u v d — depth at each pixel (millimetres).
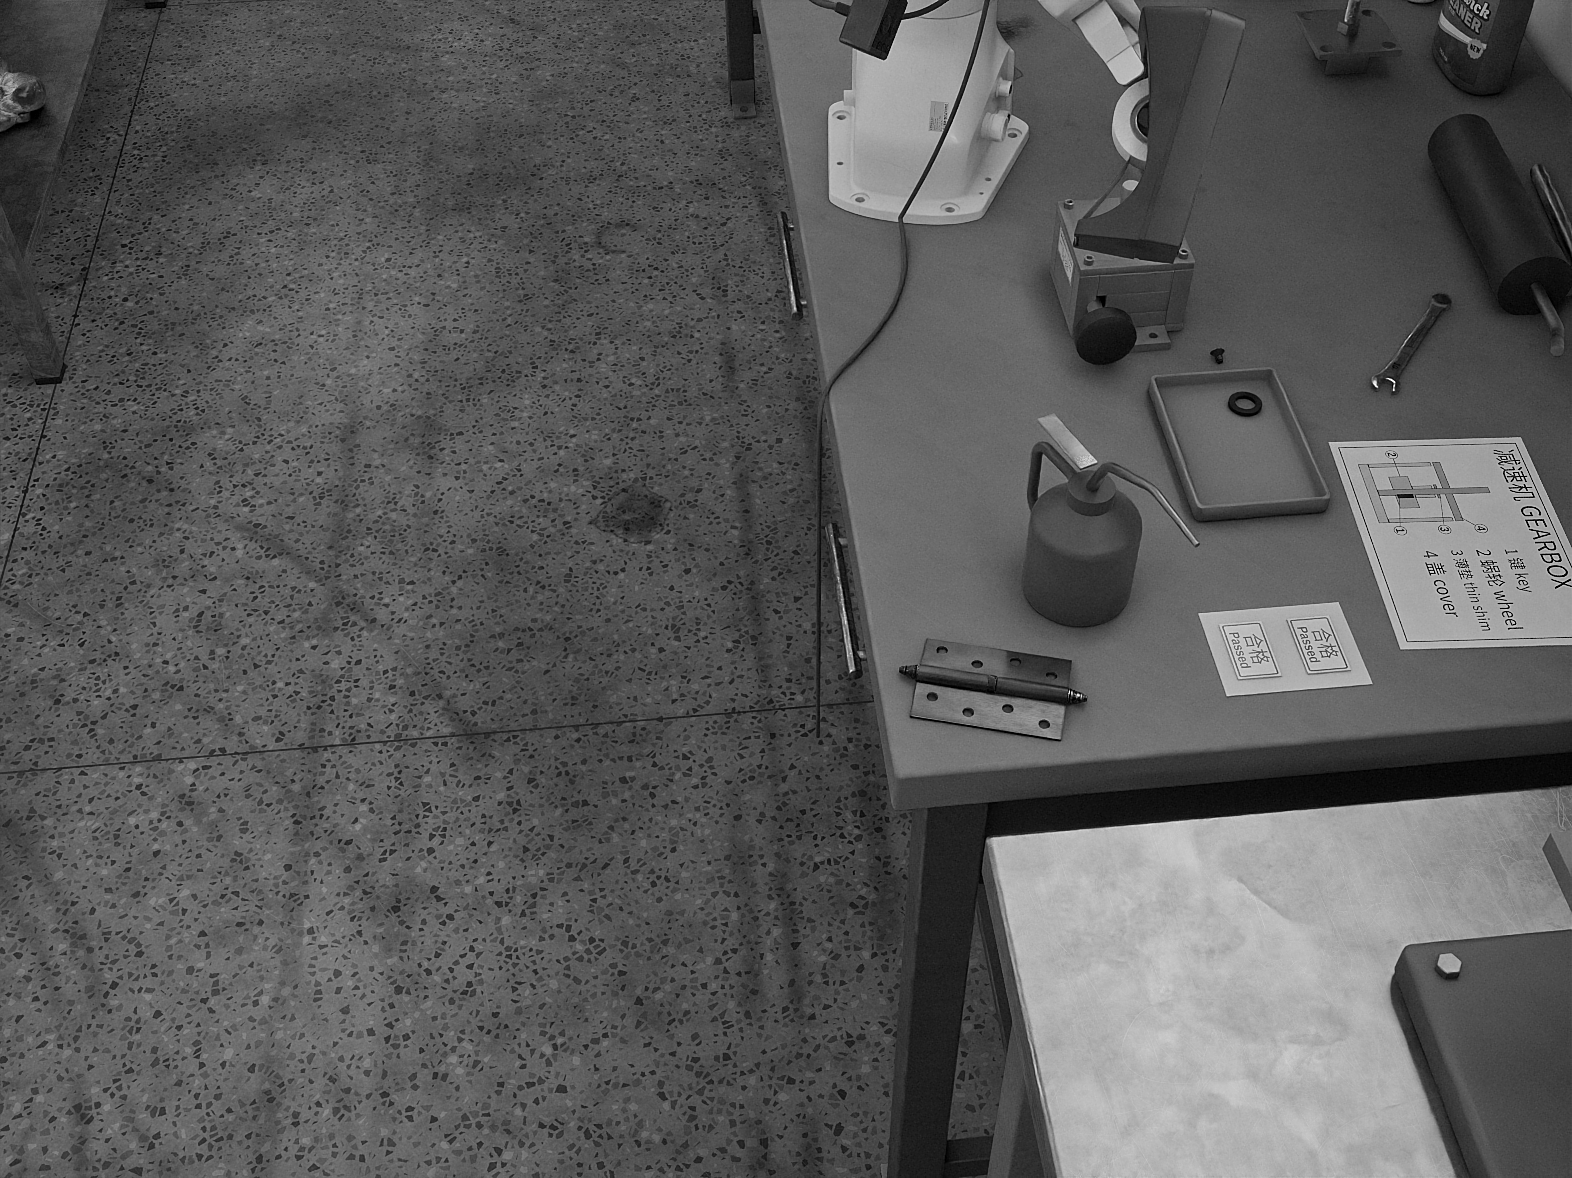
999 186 1591
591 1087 1889
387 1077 1899
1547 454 1350
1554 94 1693
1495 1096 960
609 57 3307
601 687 2267
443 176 3046
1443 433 1367
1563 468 1340
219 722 2232
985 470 1342
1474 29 1652
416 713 2239
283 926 2028
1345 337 1447
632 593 2378
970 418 1382
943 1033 1454
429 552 2433
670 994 1965
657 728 2221
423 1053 1918
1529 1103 957
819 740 2206
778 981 1975
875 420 1381
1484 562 1272
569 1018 1945
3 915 2040
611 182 3031
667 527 2463
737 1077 1896
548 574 2403
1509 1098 959
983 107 1555
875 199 1566
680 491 2512
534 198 3000
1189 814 1339
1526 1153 938
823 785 2159
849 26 1172
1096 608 1218
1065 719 1178
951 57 1538
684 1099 1879
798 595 2374
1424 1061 1007
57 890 2063
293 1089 1890
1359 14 1726
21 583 2398
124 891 2061
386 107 3195
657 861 2085
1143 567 1272
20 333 2605
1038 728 1169
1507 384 1406
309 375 2689
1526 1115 952
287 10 3432
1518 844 1107
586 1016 1947
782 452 2566
